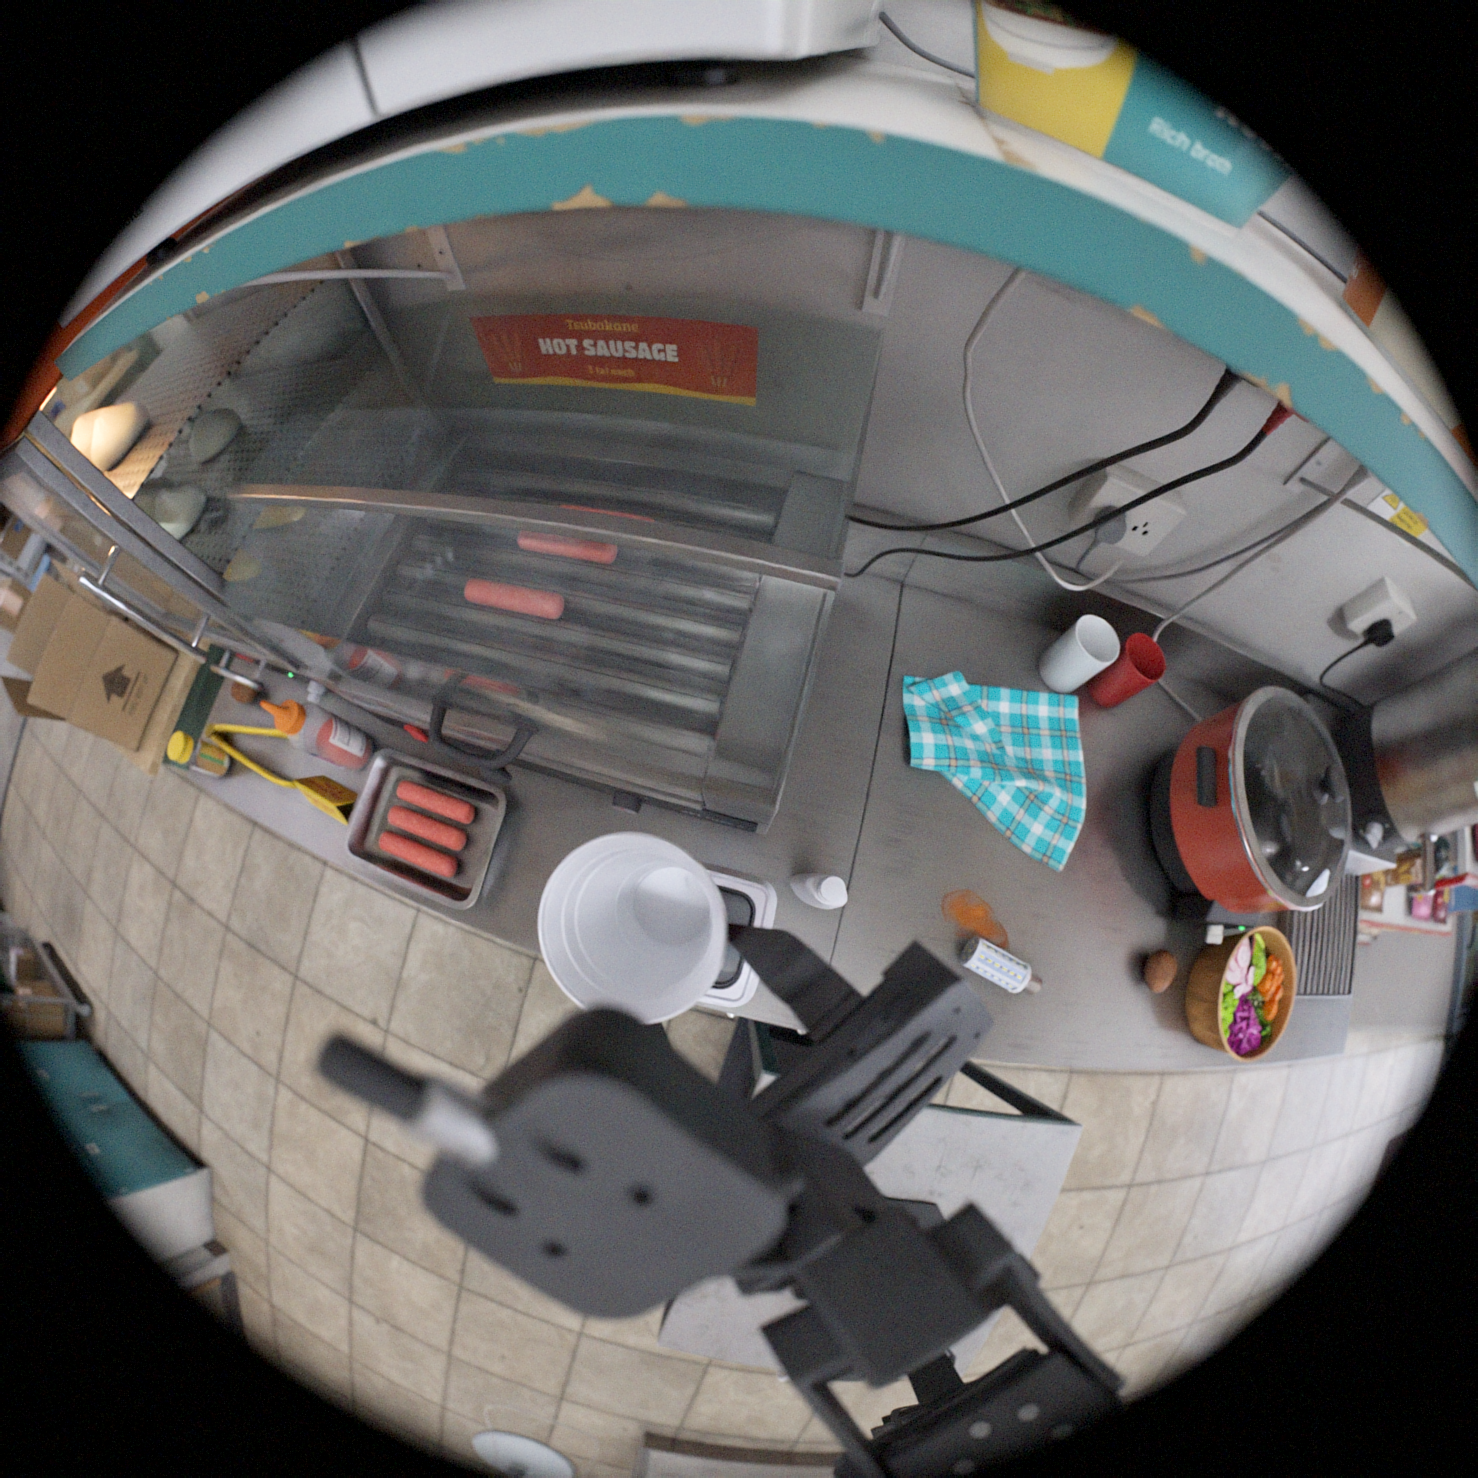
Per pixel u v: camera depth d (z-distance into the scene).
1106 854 0.584
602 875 0.248
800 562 0.273
